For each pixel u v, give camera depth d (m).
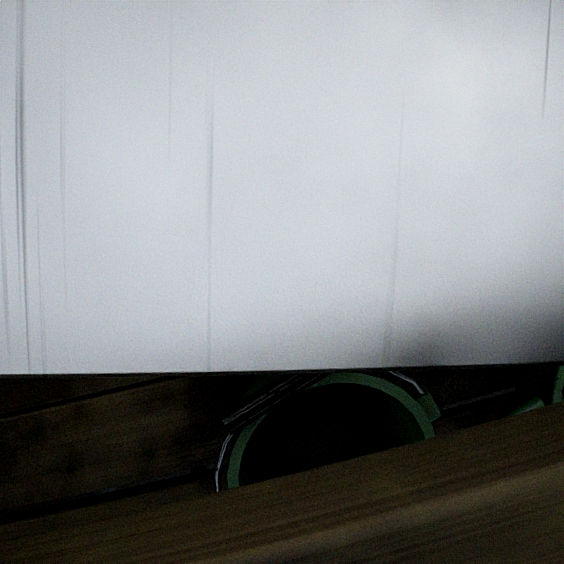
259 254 0.211
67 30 0.190
